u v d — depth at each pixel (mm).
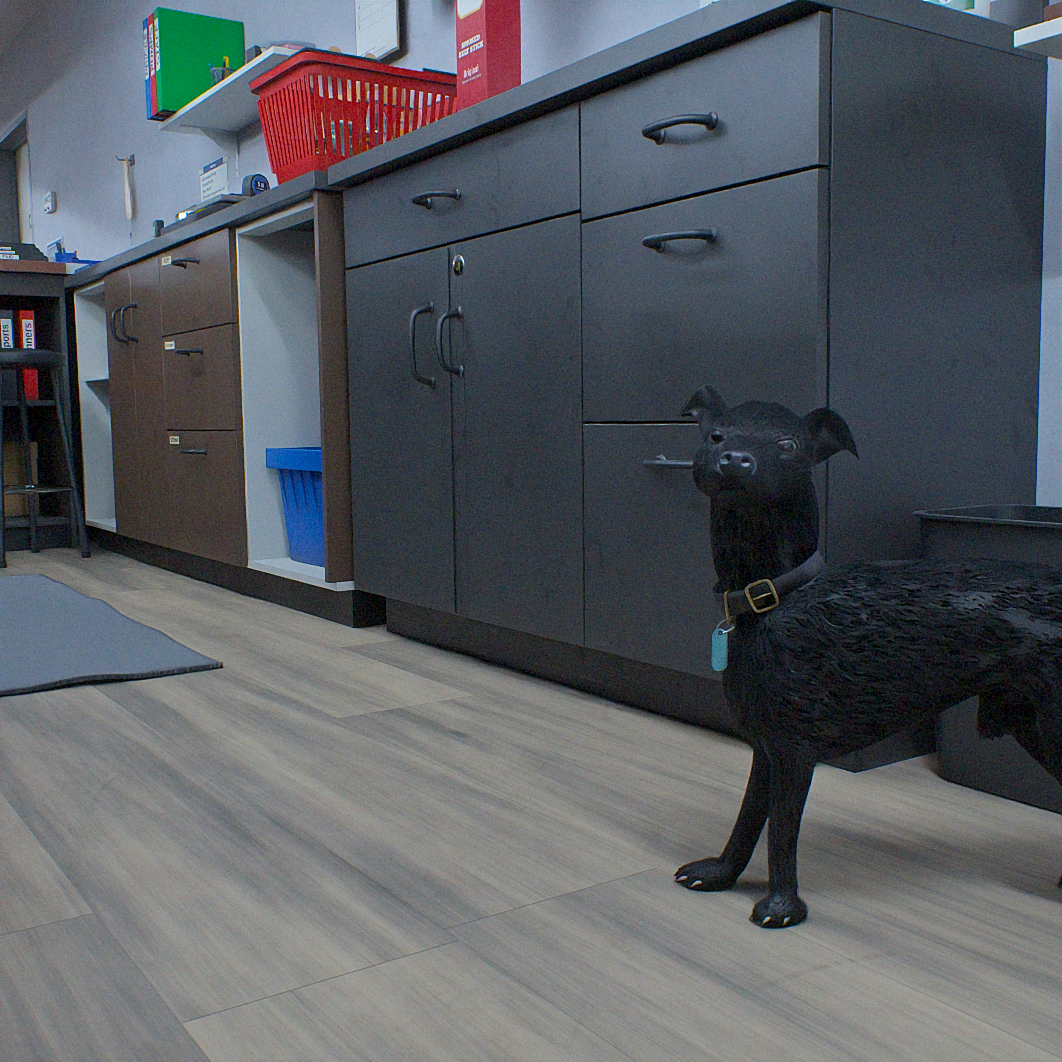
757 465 888
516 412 1832
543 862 1144
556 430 1747
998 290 1500
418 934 988
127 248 4887
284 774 1438
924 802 1304
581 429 1698
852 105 1328
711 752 1507
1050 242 1538
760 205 1382
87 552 3756
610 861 1144
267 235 2744
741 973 912
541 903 1047
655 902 1046
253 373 2749
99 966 938
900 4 1361
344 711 1743
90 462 3997
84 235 5424
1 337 3907
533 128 1746
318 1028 838
